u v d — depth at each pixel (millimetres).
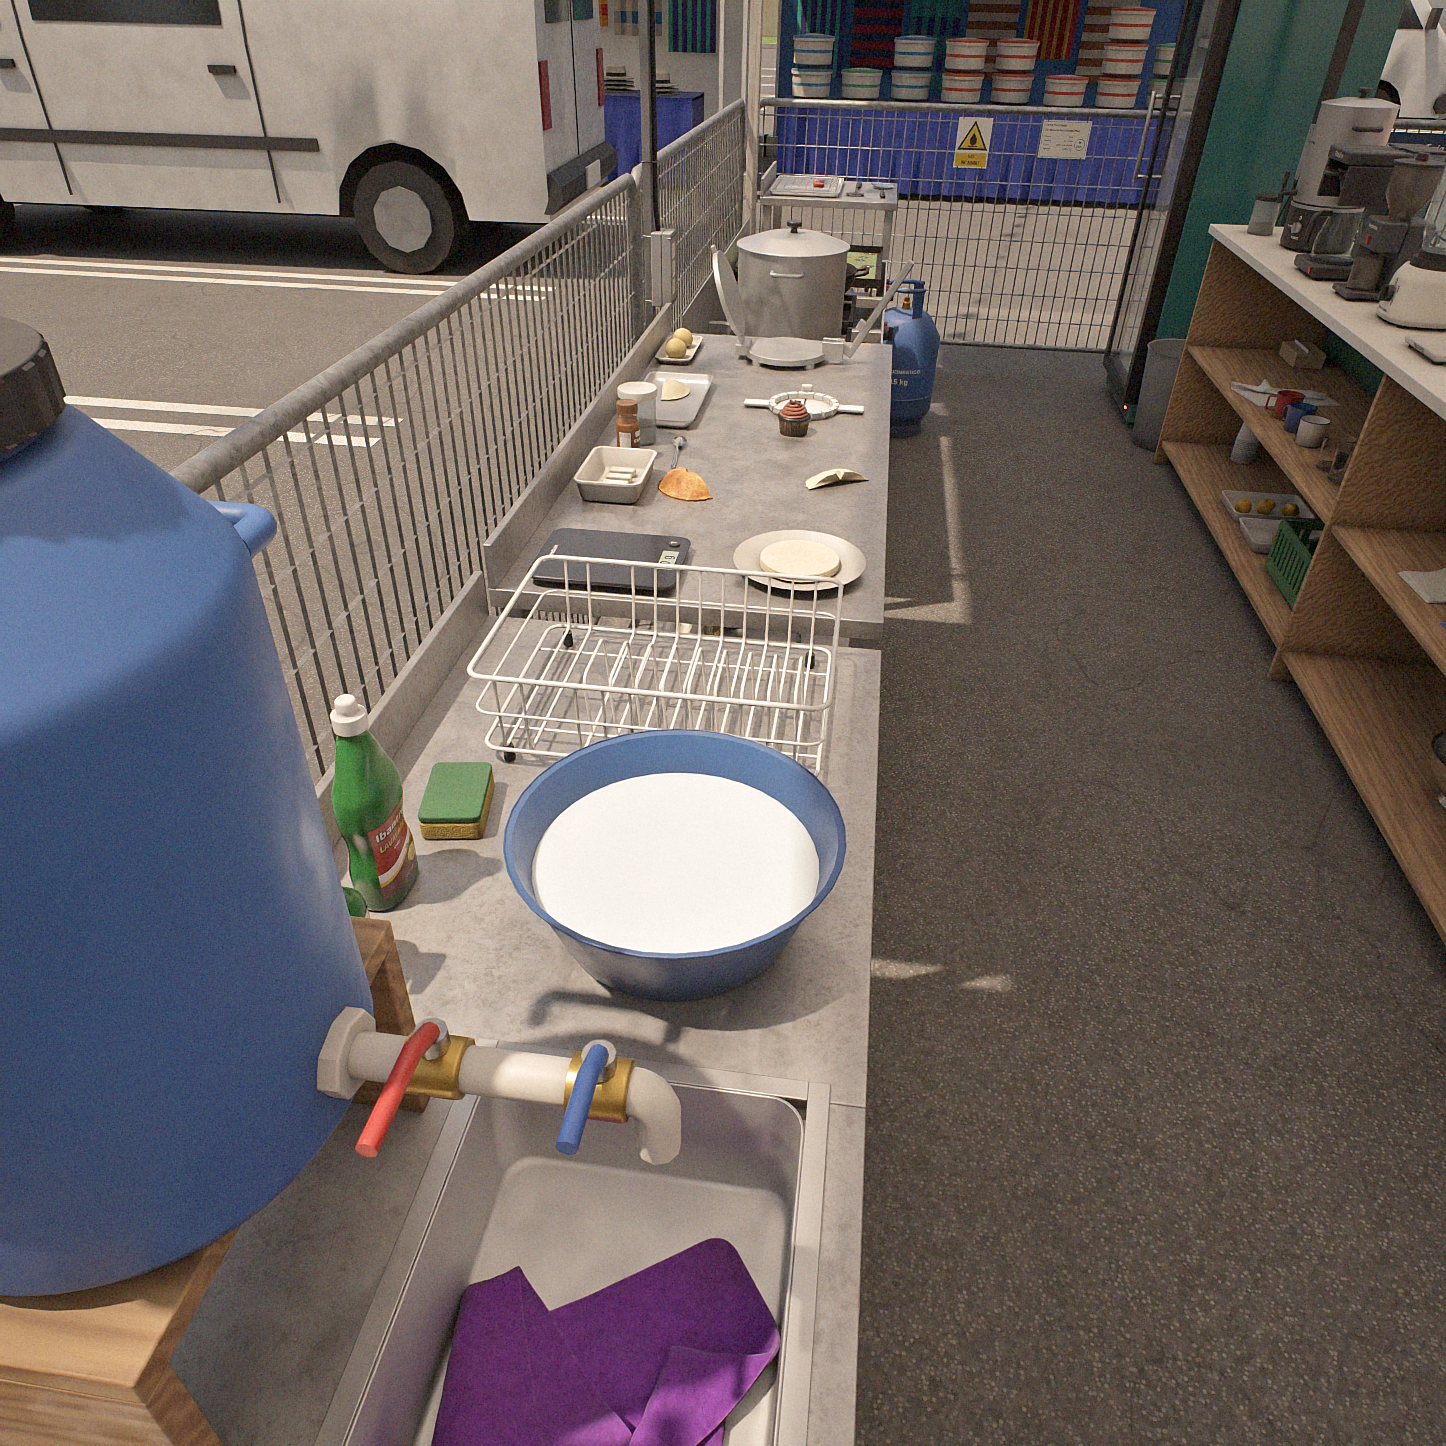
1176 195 4063
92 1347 492
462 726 1249
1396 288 2618
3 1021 394
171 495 433
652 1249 869
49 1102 423
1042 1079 1840
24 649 353
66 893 383
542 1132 910
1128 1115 1784
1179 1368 1456
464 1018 897
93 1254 482
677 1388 756
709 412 2126
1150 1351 1474
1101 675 2936
